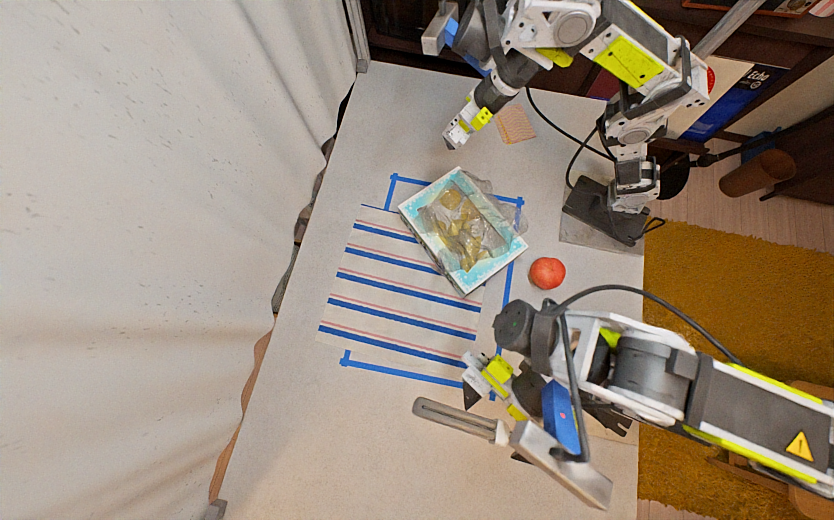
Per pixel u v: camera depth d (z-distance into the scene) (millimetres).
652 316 1509
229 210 546
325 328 755
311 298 775
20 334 298
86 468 384
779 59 948
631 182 620
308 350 742
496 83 465
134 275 404
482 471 676
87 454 387
